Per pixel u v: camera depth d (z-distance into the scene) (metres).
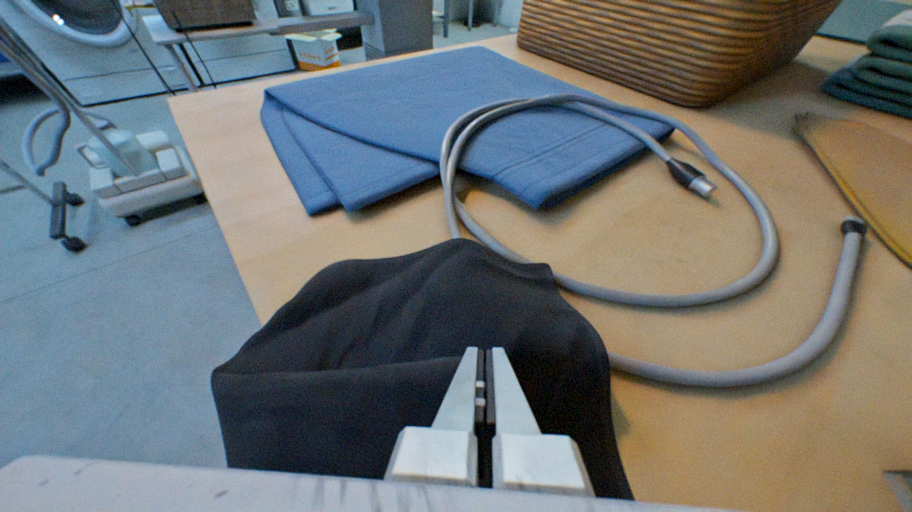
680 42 0.296
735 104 0.333
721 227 0.196
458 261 0.131
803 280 0.169
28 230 1.252
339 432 0.096
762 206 0.203
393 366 0.104
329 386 0.100
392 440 0.097
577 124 0.257
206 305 1.057
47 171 1.514
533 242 0.180
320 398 0.098
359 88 0.281
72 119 1.859
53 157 1.013
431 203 0.200
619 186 0.222
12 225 1.267
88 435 0.794
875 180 0.224
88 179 1.486
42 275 1.112
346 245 0.172
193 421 0.823
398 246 0.174
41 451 0.768
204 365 0.922
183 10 1.034
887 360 0.139
